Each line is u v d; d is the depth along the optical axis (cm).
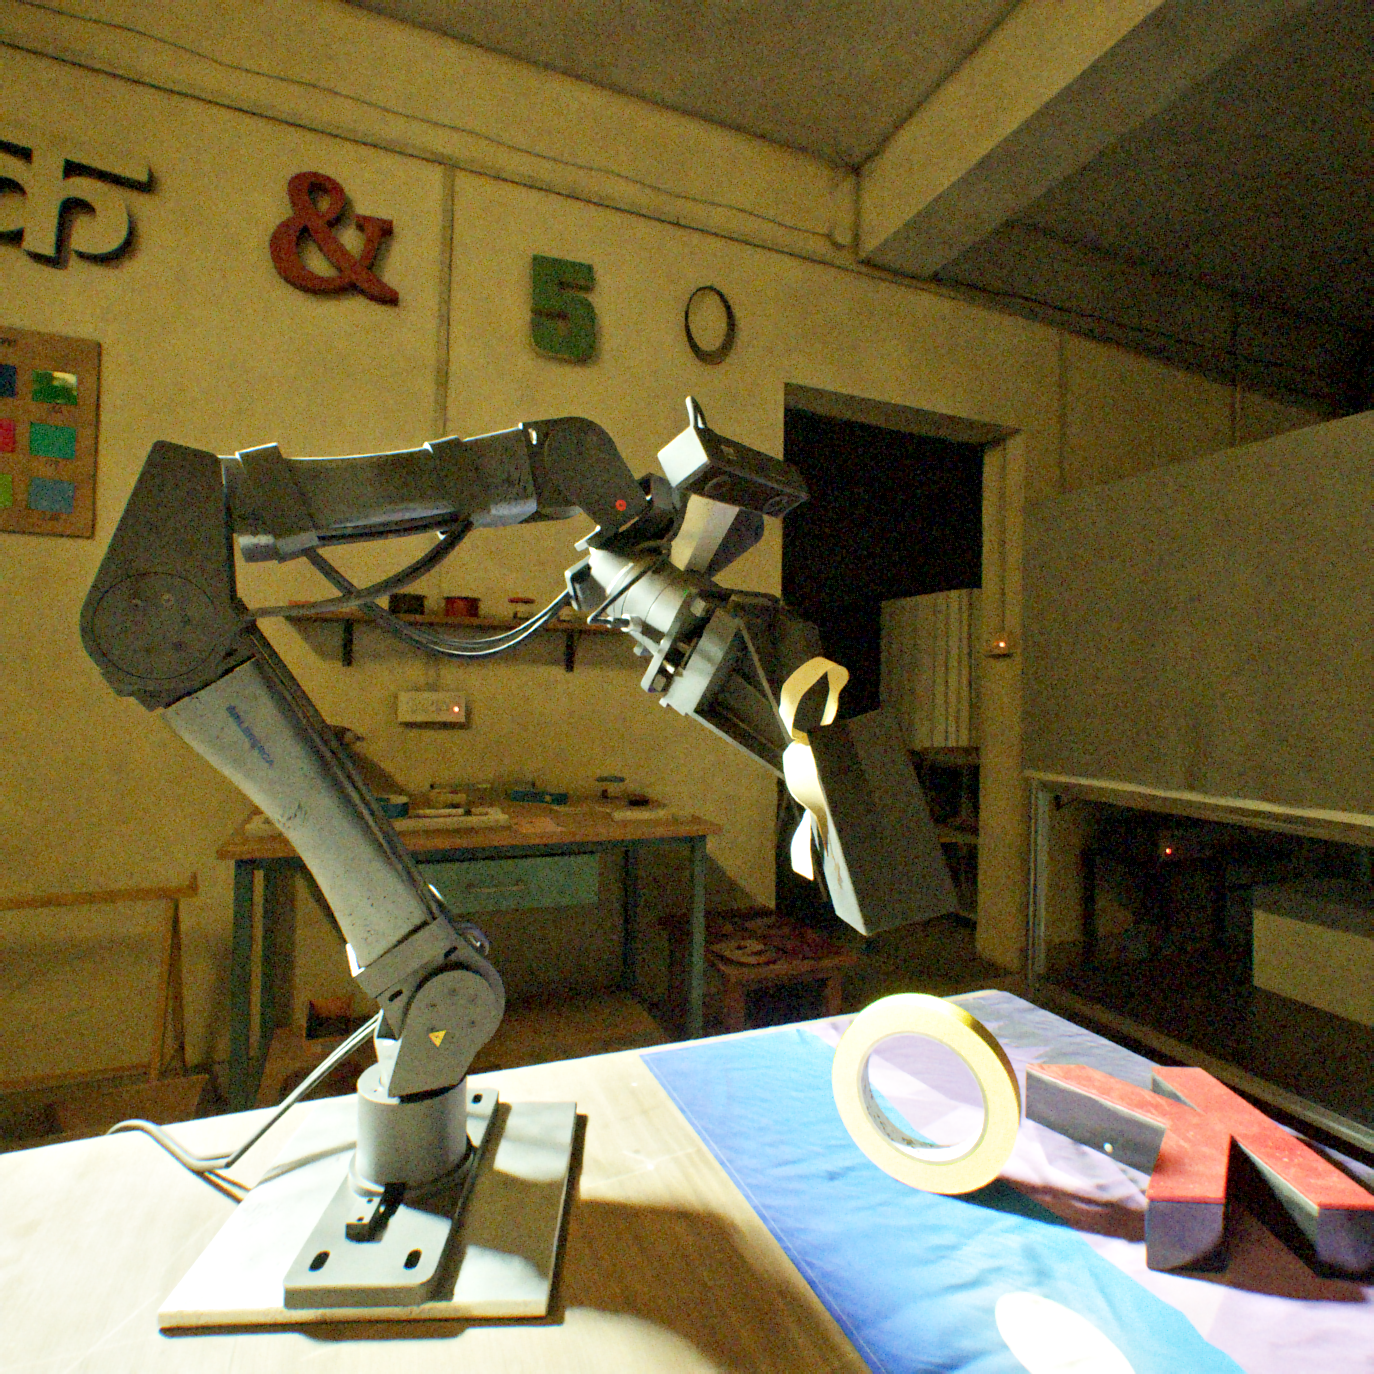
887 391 287.8
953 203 247.3
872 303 285.7
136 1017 196.9
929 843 35.7
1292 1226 43.9
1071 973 245.5
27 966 188.5
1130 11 182.1
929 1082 62.2
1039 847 245.9
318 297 214.6
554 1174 48.2
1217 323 360.1
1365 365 386.4
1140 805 212.3
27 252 187.4
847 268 280.2
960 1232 44.8
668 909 252.8
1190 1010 217.9
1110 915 329.5
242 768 40.4
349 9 218.3
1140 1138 50.8
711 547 51.0
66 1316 38.0
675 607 48.6
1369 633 162.3
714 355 260.9
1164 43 185.6
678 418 255.7
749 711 46.0
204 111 204.5
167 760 200.0
